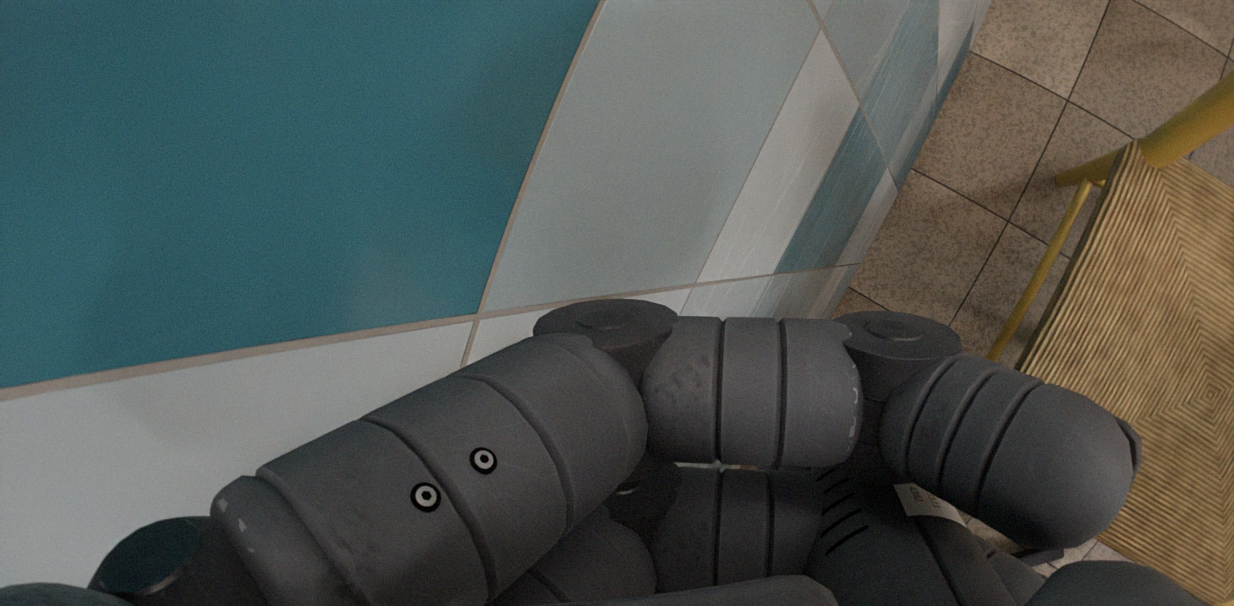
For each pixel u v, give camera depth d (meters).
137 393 0.067
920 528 0.085
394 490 0.052
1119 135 0.716
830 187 0.427
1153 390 0.408
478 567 0.056
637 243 0.204
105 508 0.066
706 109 0.191
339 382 0.113
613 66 0.137
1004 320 0.846
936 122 0.860
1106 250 0.414
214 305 0.076
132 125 0.050
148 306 0.064
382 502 0.050
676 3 0.142
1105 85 0.714
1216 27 0.591
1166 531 0.399
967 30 0.679
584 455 0.074
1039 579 0.079
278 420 0.100
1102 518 0.058
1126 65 0.689
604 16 0.122
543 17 0.107
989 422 0.070
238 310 0.081
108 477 0.065
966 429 0.072
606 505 0.103
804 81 0.256
